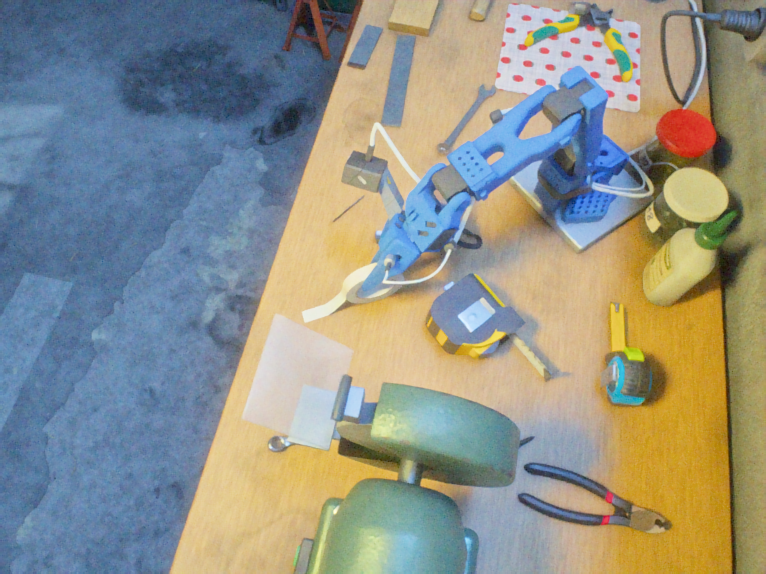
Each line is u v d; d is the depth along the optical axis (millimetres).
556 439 646
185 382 1599
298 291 730
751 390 641
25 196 1881
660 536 600
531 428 652
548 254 753
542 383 675
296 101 2058
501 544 598
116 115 2034
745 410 645
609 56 911
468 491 622
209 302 1709
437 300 664
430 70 900
